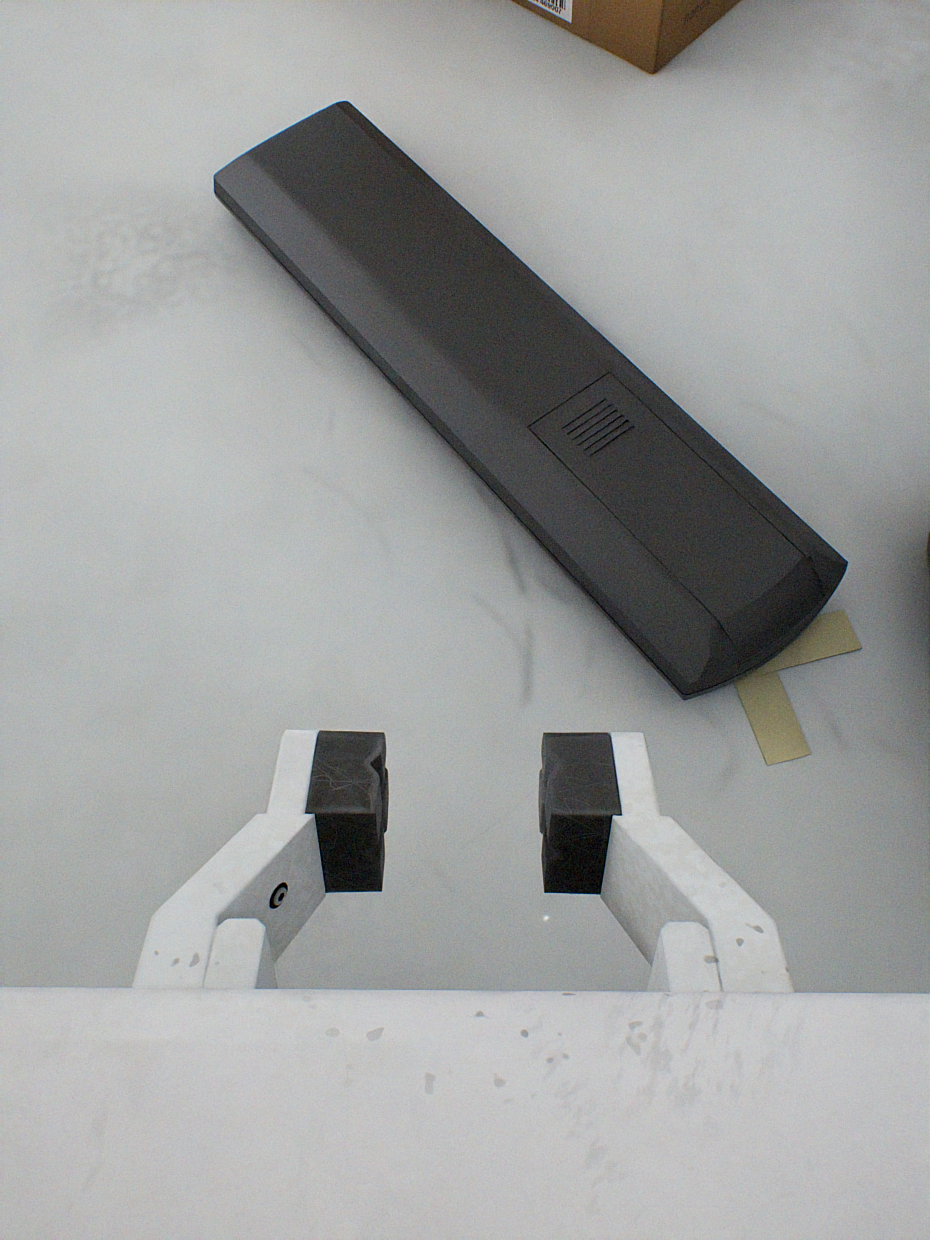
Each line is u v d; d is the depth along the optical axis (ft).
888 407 0.828
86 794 0.728
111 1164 0.298
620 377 0.765
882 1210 0.289
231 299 0.917
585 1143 0.303
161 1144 0.302
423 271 0.819
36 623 0.789
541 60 1.028
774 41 1.020
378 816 0.451
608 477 0.727
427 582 0.785
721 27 1.033
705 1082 0.317
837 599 0.759
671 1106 0.311
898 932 0.657
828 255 0.899
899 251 0.896
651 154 0.964
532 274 0.838
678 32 0.990
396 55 1.044
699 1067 0.320
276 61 1.050
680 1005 0.339
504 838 0.698
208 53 1.062
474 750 0.725
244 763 0.731
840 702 0.725
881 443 0.814
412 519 0.809
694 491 0.718
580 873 0.465
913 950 0.652
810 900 0.669
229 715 0.747
